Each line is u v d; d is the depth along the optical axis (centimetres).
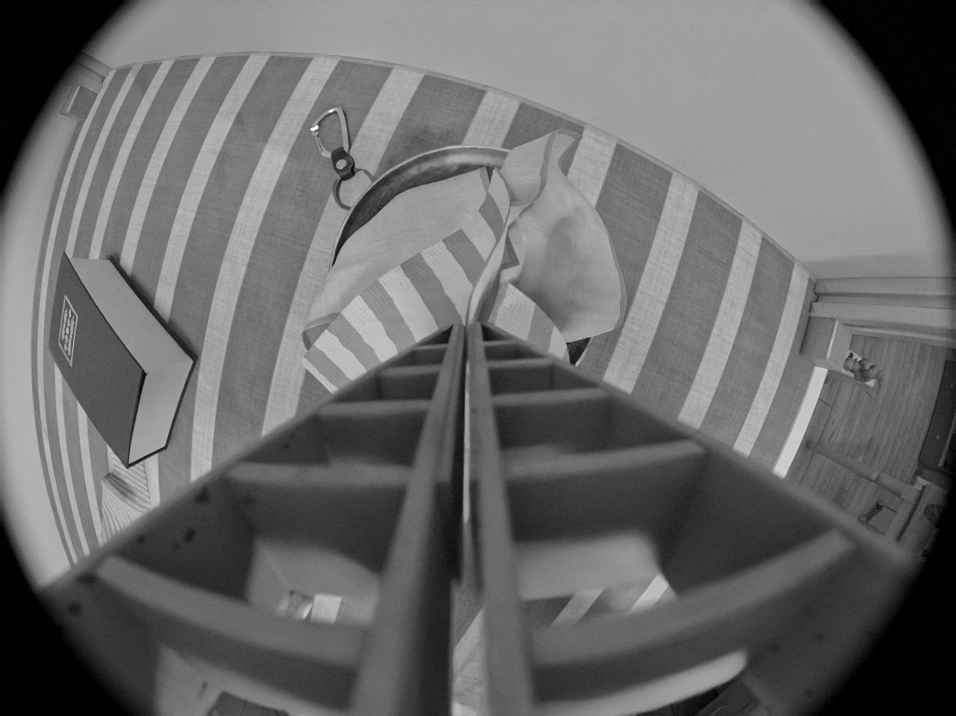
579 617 26.9
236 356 23.2
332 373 19.5
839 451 123.6
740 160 15.7
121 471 24.9
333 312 17.8
